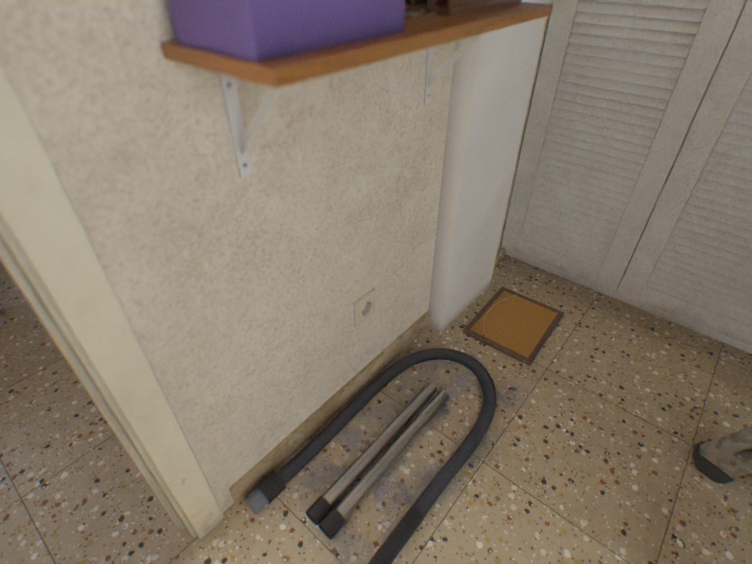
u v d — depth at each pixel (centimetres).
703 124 114.5
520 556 94.2
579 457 112.2
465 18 65.3
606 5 116.6
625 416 121.8
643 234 137.4
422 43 55.2
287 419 106.3
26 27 41.8
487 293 163.8
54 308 54.2
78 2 44.0
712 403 125.2
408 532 94.9
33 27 42.2
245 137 62.5
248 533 97.9
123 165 53.6
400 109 91.1
